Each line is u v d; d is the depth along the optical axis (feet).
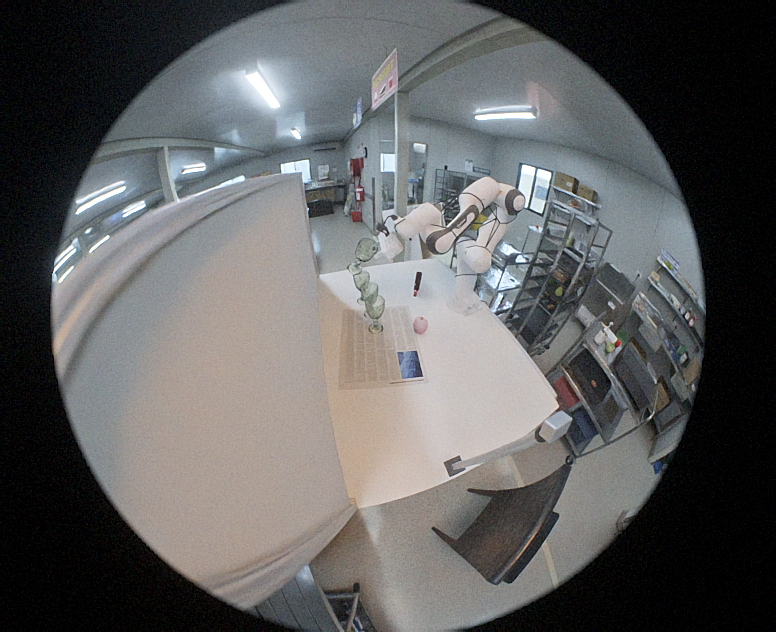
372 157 9.670
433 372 2.537
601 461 2.116
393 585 1.246
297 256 2.138
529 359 2.565
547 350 5.782
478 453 1.675
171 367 0.242
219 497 0.205
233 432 0.388
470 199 2.000
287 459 0.648
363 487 1.493
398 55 1.931
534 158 7.276
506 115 4.334
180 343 0.287
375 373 2.552
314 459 0.989
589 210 5.335
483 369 2.514
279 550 0.234
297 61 1.739
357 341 2.962
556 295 3.825
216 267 0.484
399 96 4.134
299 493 0.587
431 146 9.684
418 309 3.478
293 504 0.489
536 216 9.233
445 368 2.573
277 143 12.424
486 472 3.256
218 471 0.255
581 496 1.671
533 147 6.857
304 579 0.532
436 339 2.962
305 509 0.550
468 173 11.403
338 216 18.279
